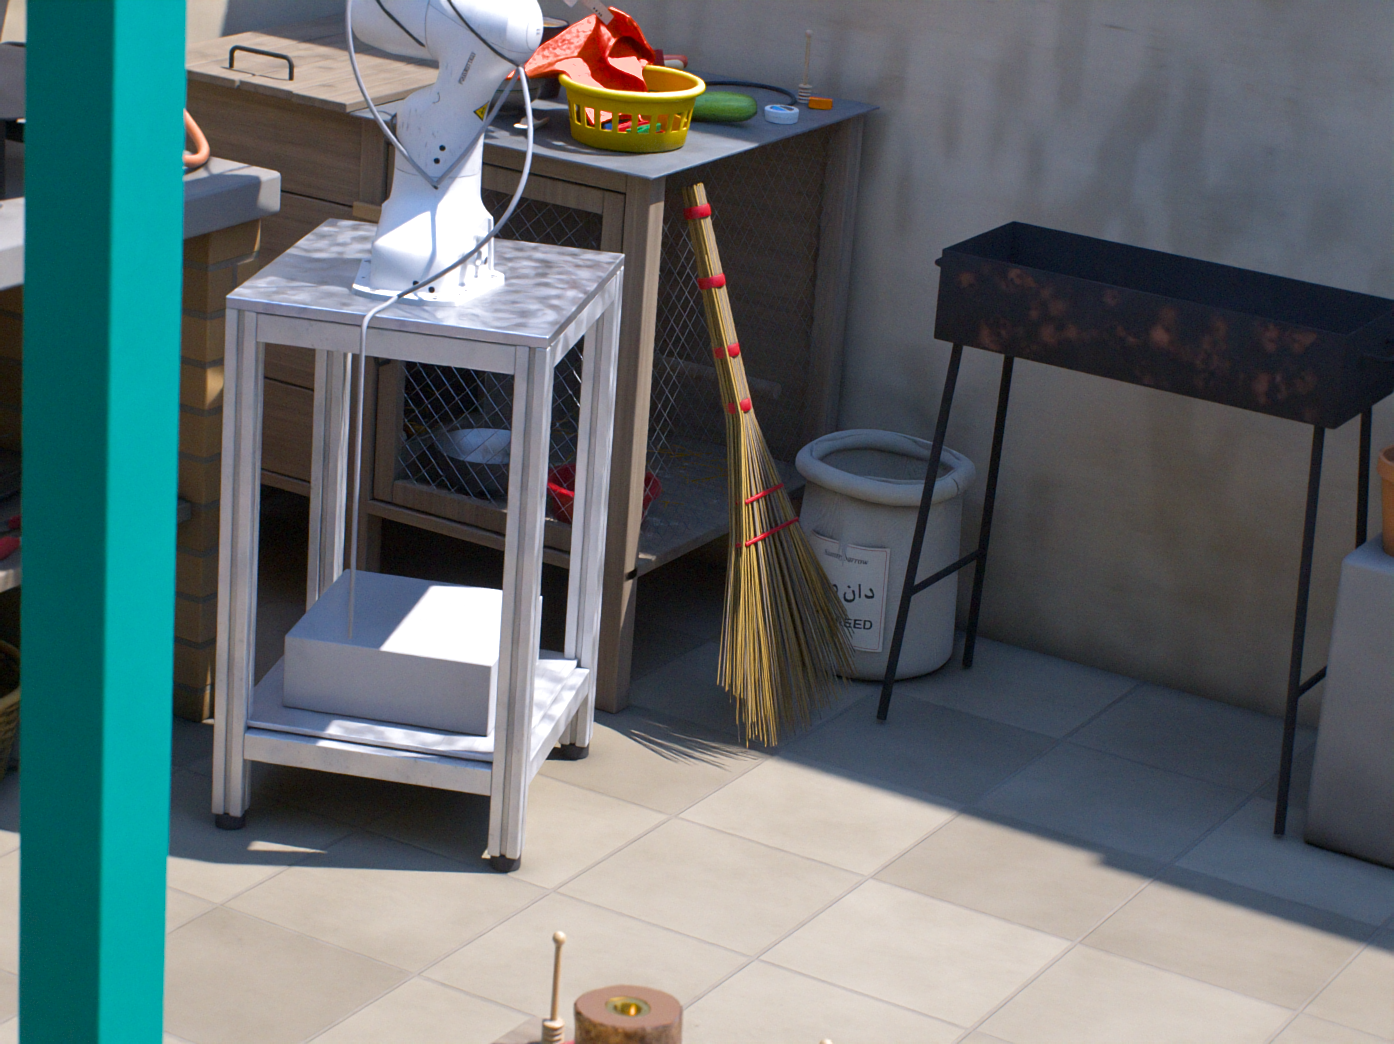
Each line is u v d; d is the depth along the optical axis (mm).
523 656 4277
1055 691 5119
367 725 4418
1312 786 4618
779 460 5369
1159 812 4717
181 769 4611
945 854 4532
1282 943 4349
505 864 4374
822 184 5202
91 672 2436
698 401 5417
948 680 5130
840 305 5234
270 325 4207
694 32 5309
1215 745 4963
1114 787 4788
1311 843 4641
